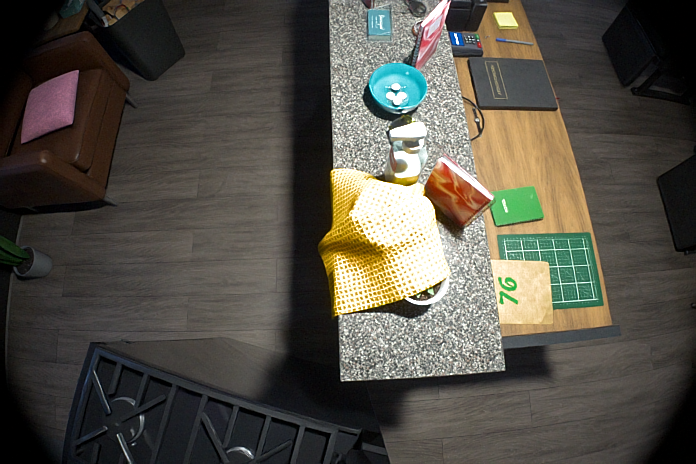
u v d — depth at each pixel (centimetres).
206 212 173.9
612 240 169.6
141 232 170.9
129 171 181.0
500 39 110.4
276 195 176.5
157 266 165.8
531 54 109.8
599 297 86.1
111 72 160.1
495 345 55.7
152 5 160.7
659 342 154.0
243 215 173.4
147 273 164.8
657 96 195.3
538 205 92.7
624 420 143.7
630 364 151.4
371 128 67.4
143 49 175.8
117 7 152.0
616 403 146.3
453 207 57.9
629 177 180.4
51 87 133.8
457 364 54.9
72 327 156.7
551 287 87.0
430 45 67.2
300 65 200.6
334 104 69.0
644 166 182.7
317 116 190.1
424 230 51.2
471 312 57.3
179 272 165.0
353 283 57.7
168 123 189.6
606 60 205.9
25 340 153.9
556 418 145.4
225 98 194.1
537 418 145.6
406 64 66.4
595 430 143.1
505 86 103.1
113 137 165.8
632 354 152.8
